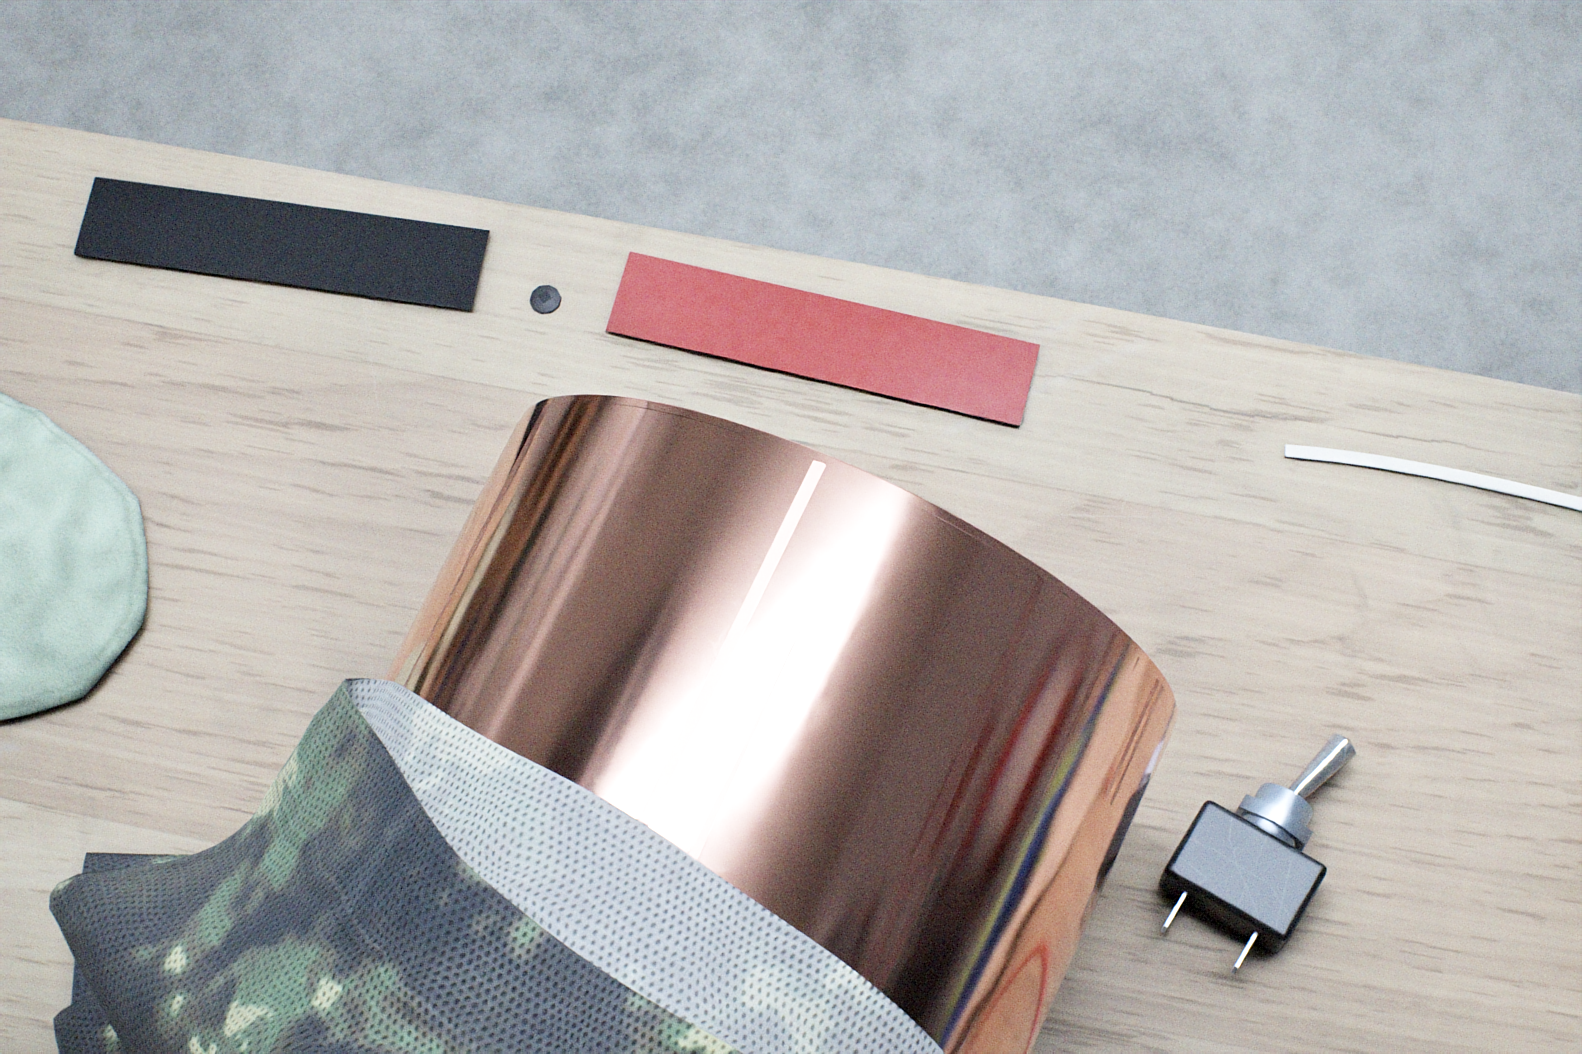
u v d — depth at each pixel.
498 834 0.464
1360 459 0.616
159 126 1.654
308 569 0.616
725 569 0.475
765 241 1.620
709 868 0.459
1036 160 1.631
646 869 0.458
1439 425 0.619
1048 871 0.490
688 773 0.464
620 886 0.457
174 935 0.493
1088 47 1.654
